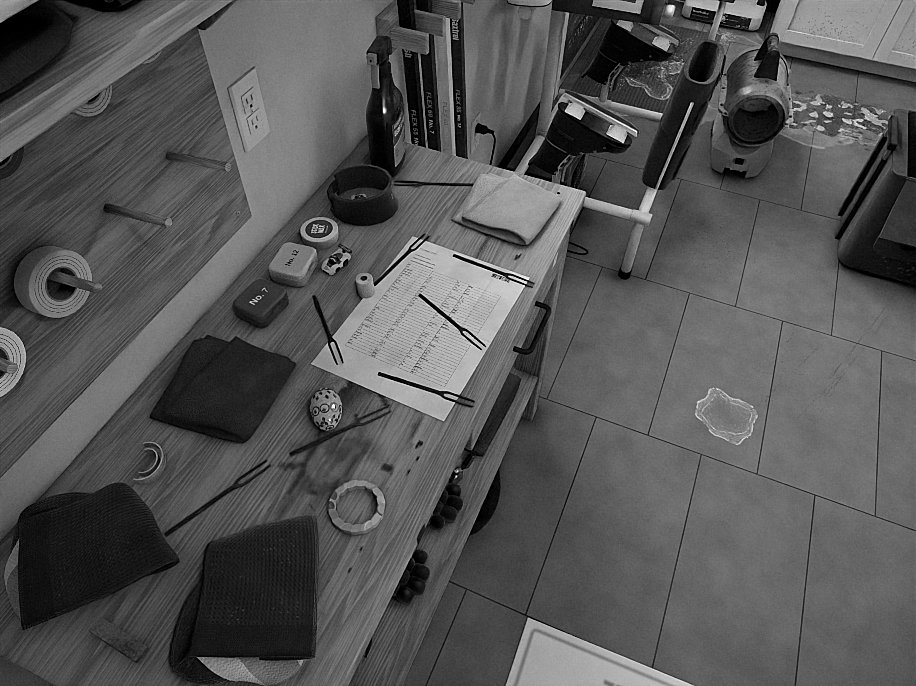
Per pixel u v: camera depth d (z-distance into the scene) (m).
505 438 1.658
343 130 1.377
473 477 1.590
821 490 1.822
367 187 1.349
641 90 3.073
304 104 1.216
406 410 1.016
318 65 1.217
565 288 2.285
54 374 0.852
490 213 1.277
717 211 2.552
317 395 0.977
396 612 1.392
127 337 0.953
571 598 1.630
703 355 2.110
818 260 2.390
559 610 1.611
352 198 1.306
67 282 0.749
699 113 1.976
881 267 2.289
